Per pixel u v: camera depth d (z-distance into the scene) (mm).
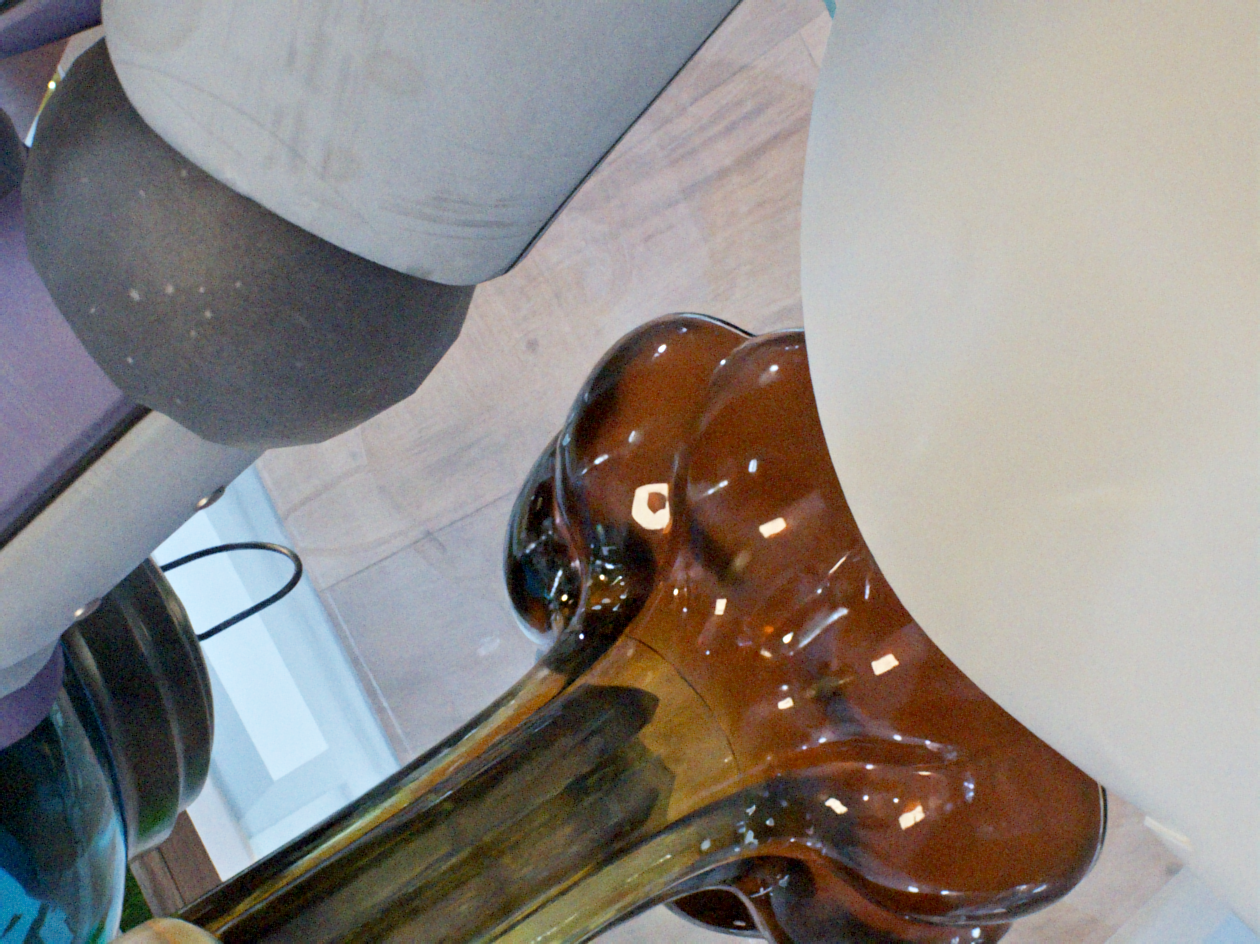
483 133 97
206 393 105
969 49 169
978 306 183
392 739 2205
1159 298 165
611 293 1675
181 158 100
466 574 1983
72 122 103
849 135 185
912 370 197
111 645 318
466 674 2052
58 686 188
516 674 1989
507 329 1790
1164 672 191
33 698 184
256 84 94
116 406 107
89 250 103
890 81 177
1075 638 201
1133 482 177
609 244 1654
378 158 96
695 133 1538
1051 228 170
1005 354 183
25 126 370
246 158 97
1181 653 187
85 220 103
